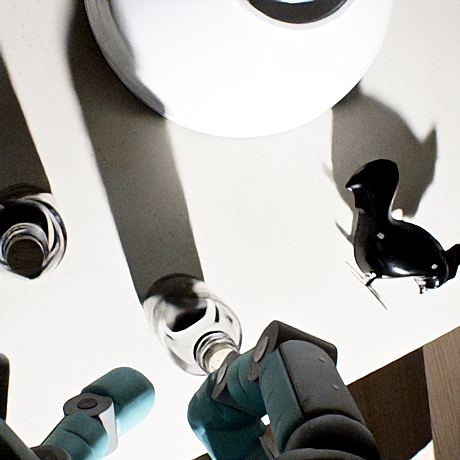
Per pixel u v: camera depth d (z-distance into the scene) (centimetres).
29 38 35.9
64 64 36.7
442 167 44.4
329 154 42.0
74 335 39.3
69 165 37.7
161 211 39.6
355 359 44.9
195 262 40.7
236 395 24.3
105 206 38.6
